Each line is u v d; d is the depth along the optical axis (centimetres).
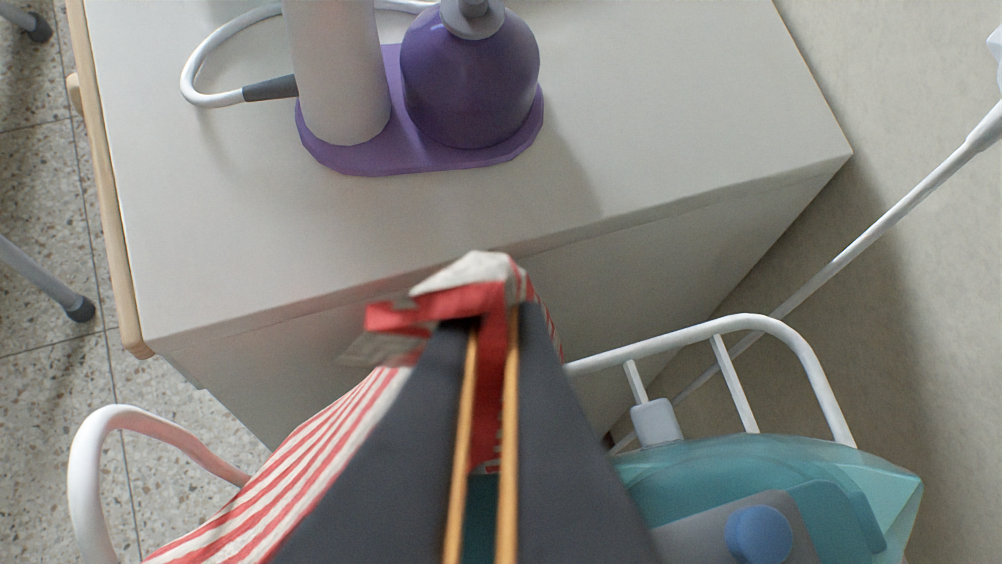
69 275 129.4
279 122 44.3
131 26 46.0
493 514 28.1
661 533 20.9
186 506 117.6
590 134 45.3
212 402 123.4
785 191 48.2
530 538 8.3
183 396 123.5
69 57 144.3
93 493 19.4
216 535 27.2
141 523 116.4
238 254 41.3
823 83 49.1
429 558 8.0
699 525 21.0
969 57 38.0
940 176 36.7
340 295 41.5
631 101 46.3
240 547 23.3
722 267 58.5
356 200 42.9
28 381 122.8
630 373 38.3
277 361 47.4
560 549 8.2
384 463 9.1
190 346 41.5
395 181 43.4
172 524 116.6
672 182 44.5
